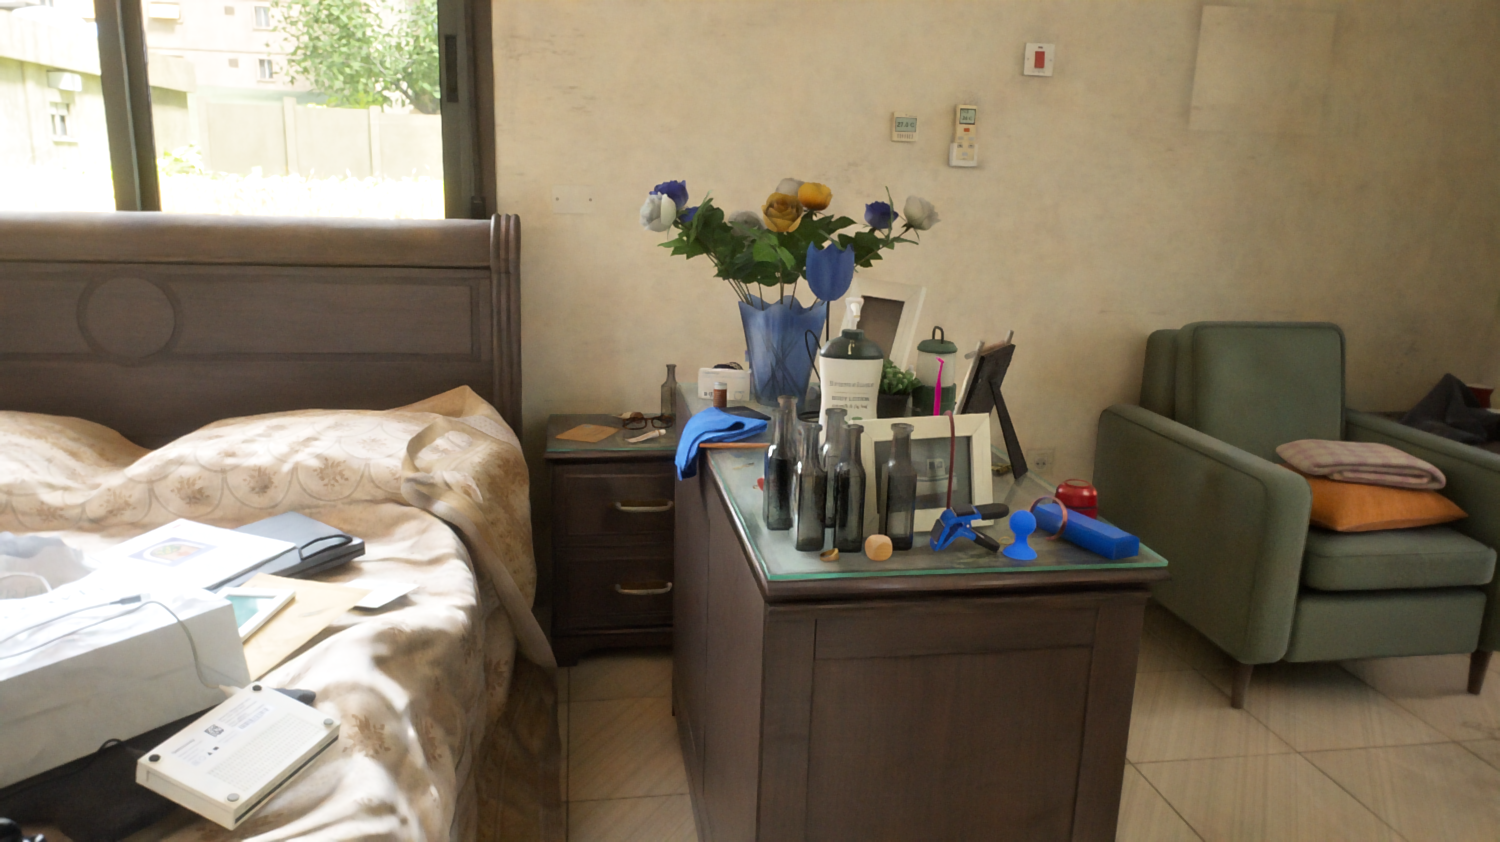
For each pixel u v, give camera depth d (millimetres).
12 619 1323
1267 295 3145
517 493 2290
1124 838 2009
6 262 2420
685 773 2179
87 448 2302
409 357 2602
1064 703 1308
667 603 2638
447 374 2620
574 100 2693
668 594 2633
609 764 2203
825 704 1253
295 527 1980
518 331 2620
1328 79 3016
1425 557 2419
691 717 2006
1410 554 2420
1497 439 2902
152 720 1275
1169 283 3083
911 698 1271
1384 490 2494
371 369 2588
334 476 2095
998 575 1237
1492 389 3107
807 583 1197
